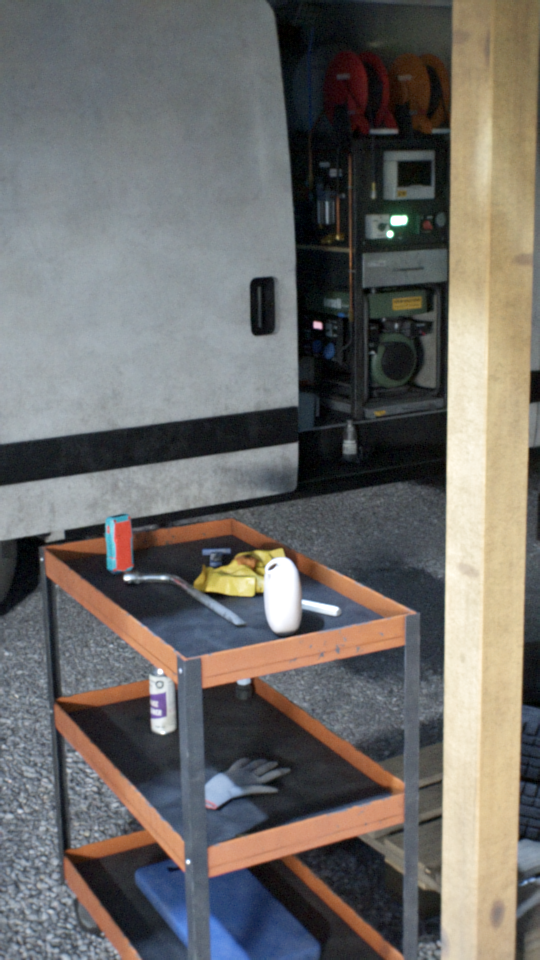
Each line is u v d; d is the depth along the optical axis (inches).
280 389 198.95
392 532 239.51
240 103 189.82
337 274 230.12
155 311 185.73
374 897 121.23
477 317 85.25
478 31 81.41
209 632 92.05
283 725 108.95
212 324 190.82
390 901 120.23
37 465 180.11
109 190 180.25
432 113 226.90
